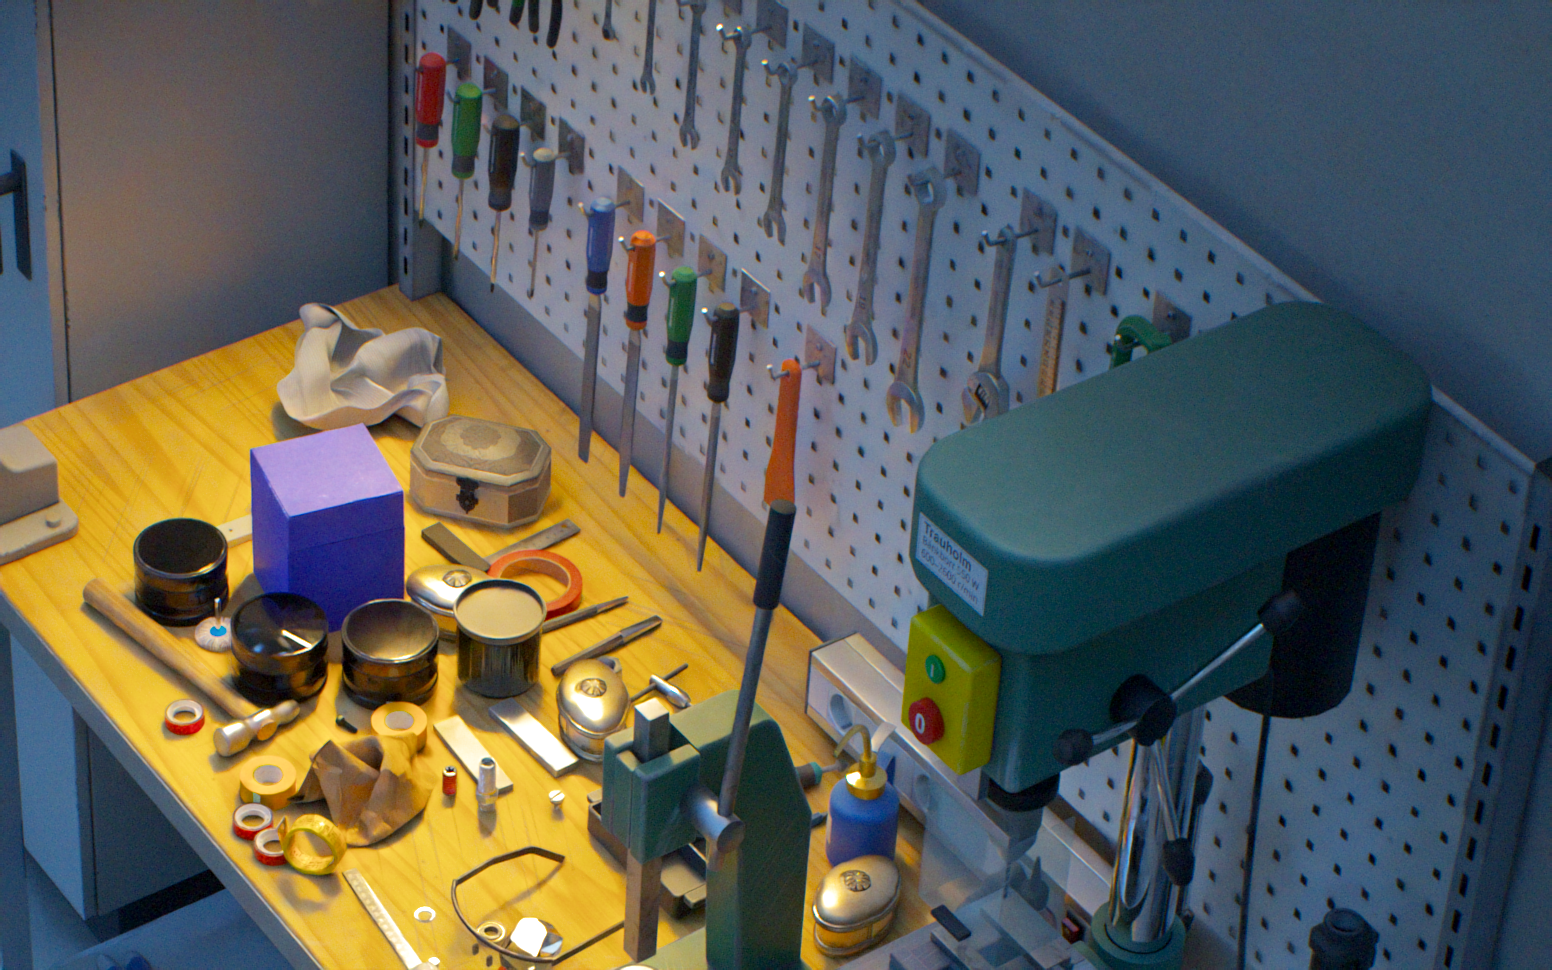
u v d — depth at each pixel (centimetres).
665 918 393.9
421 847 401.0
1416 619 334.0
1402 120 322.6
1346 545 322.7
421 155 459.0
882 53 373.8
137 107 449.5
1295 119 334.2
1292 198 338.0
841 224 389.5
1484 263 319.9
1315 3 326.9
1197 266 343.8
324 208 473.7
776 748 365.6
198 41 449.4
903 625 404.0
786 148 393.3
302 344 455.4
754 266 405.7
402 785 402.1
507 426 444.1
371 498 417.7
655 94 411.0
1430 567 330.2
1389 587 335.8
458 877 391.0
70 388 466.3
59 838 512.7
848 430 400.8
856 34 376.4
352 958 388.9
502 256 450.4
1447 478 324.6
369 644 414.1
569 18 420.6
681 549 438.0
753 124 397.0
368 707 416.5
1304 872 359.4
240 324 475.9
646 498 444.7
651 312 426.3
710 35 398.3
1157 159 352.2
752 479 419.9
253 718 411.1
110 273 460.2
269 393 458.4
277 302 477.4
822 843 402.5
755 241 403.9
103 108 446.8
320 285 479.9
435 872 398.3
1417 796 341.7
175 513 441.2
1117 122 355.4
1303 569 323.7
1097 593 302.6
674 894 391.8
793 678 421.8
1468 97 314.8
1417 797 341.8
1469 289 322.5
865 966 341.9
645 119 414.3
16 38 441.1
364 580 423.7
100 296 461.2
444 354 464.8
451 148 452.3
